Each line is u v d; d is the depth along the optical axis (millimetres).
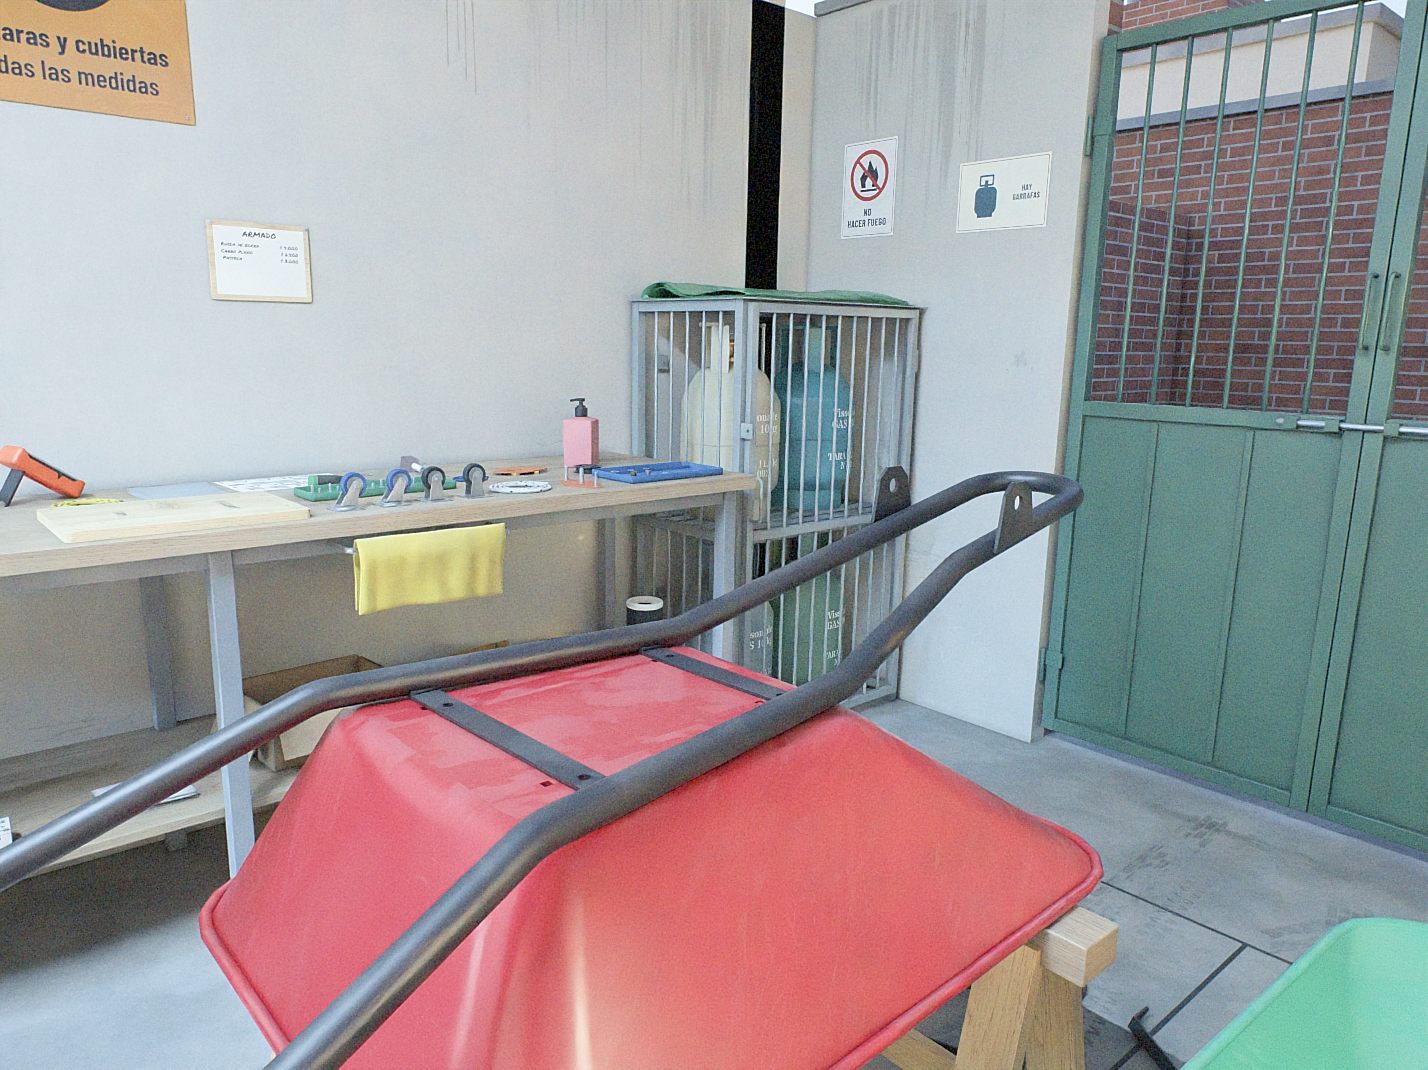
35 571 1576
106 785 1997
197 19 2158
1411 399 4849
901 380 3256
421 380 2628
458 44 2547
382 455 2592
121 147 2105
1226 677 2639
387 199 2492
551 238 2814
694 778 848
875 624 3463
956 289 3060
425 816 814
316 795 945
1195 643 2690
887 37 3138
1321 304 2368
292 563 2484
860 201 3291
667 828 803
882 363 3051
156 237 2174
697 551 3376
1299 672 2504
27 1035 1721
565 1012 702
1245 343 5379
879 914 915
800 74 3331
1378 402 2292
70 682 2205
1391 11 6896
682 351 3192
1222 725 2662
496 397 2782
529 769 851
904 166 3148
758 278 3356
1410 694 2329
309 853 919
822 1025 832
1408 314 4817
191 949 1968
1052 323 2837
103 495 2100
